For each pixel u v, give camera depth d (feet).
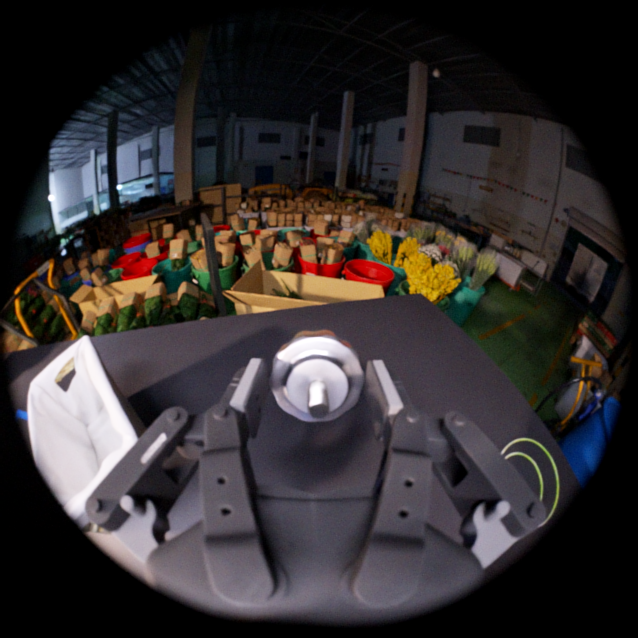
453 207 30.652
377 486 0.170
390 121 36.708
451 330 1.656
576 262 14.772
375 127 42.476
